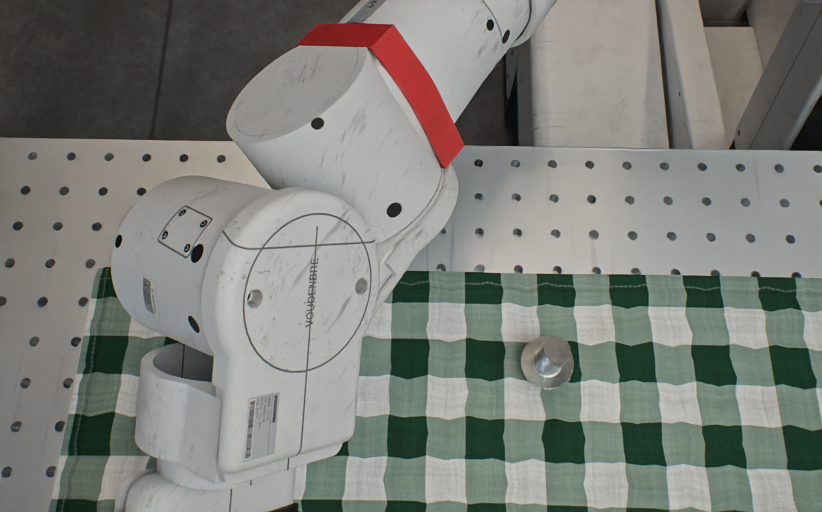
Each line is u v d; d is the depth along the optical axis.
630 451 0.531
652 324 0.561
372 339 0.557
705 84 1.013
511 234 0.585
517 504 0.520
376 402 0.542
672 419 0.539
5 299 0.576
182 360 0.418
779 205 0.593
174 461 0.365
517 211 0.591
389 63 0.408
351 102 0.386
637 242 0.583
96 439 0.534
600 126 1.047
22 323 0.563
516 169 0.603
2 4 1.554
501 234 0.585
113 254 0.395
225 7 1.554
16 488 0.526
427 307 0.565
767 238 0.584
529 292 0.568
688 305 0.566
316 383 0.363
